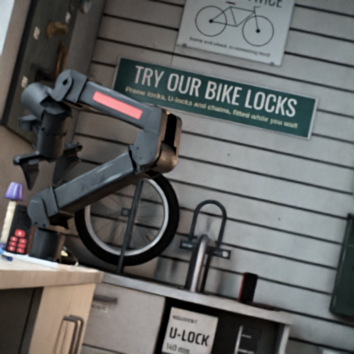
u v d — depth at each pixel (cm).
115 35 375.7
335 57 370.8
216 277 363.4
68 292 200.3
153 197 367.9
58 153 196.7
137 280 327.6
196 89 371.0
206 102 370.2
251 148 368.3
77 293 213.2
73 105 193.1
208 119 370.3
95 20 365.4
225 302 325.4
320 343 358.9
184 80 371.6
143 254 347.1
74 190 185.1
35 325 171.3
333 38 372.7
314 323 359.8
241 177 367.2
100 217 368.1
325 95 369.3
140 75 372.6
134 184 355.7
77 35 338.4
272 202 366.7
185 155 369.2
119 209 368.0
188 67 373.0
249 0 374.2
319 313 360.2
